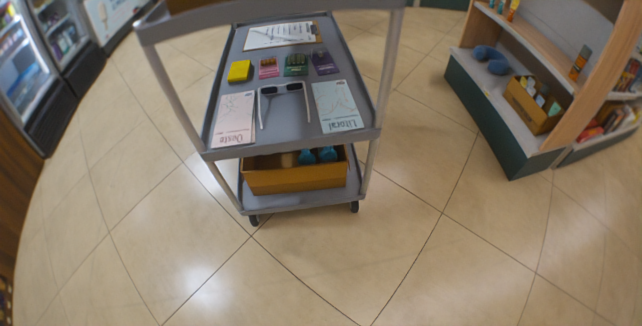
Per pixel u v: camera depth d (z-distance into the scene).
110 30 2.093
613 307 0.527
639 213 0.818
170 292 0.814
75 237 0.895
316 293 0.855
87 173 1.170
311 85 0.778
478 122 1.344
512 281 0.805
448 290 0.827
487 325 0.709
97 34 1.859
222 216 1.045
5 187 0.704
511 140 1.074
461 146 1.269
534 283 0.776
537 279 0.784
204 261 0.914
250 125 0.670
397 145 1.279
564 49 0.866
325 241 0.983
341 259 0.935
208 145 0.643
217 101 0.753
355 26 2.129
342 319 0.789
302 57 0.861
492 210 1.028
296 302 0.830
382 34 2.036
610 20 0.501
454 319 0.750
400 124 1.369
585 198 0.998
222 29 2.213
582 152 1.037
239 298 0.830
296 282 0.879
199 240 0.971
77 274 0.768
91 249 0.873
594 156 1.192
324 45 0.944
